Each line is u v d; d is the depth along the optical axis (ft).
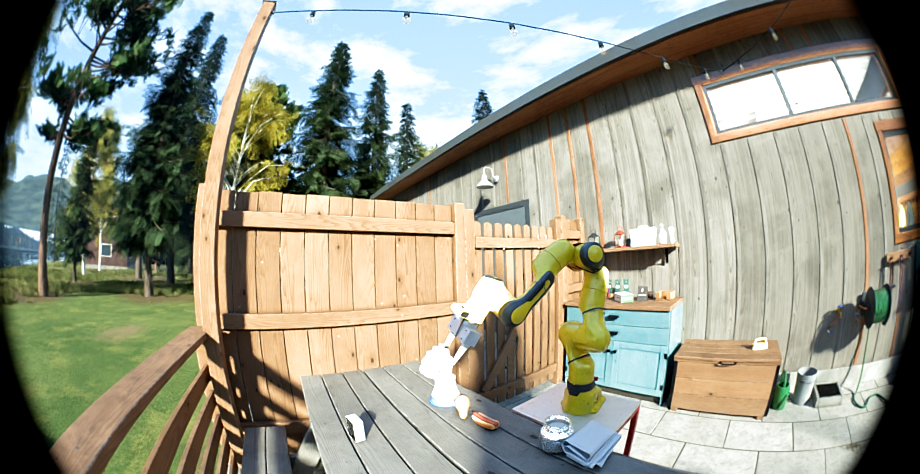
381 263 6.005
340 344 5.288
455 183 18.158
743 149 5.240
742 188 5.392
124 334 7.561
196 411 4.743
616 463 1.810
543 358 8.581
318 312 5.068
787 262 4.064
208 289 3.389
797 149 3.586
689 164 6.889
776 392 3.068
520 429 2.783
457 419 3.126
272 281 4.691
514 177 13.752
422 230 6.492
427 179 21.413
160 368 1.606
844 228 2.223
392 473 2.007
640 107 8.211
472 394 3.867
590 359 3.299
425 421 3.075
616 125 9.121
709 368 4.666
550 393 3.884
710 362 4.678
